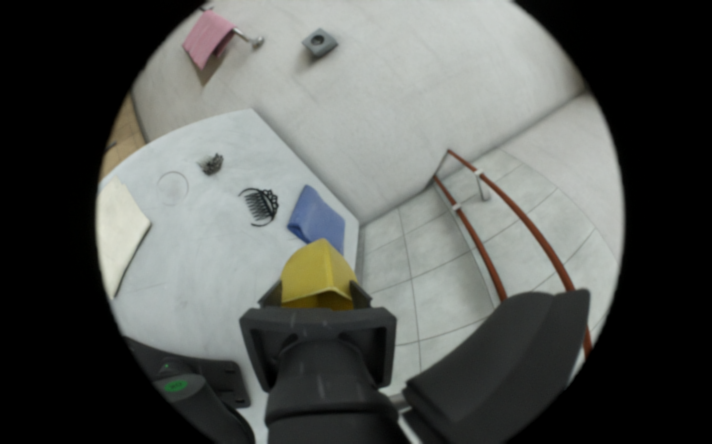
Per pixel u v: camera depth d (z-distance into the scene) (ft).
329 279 0.530
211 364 0.284
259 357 0.233
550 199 0.647
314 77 1.202
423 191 1.860
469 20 0.513
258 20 0.593
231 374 0.325
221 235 0.680
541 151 0.875
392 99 1.325
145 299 0.171
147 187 0.305
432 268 1.145
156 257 0.302
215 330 0.420
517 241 0.758
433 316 0.881
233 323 0.516
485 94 1.095
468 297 0.807
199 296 0.438
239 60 0.923
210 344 0.357
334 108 1.411
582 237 0.316
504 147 1.332
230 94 1.187
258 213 0.966
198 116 1.257
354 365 0.210
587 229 0.287
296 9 0.604
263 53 0.941
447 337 0.720
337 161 1.755
